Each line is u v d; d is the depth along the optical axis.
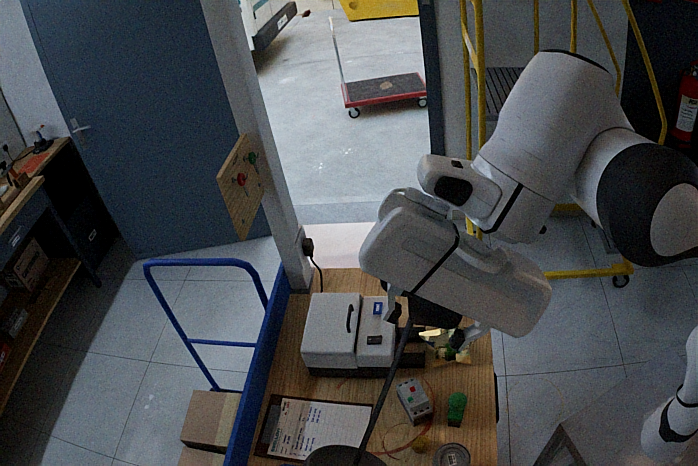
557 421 1.614
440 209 0.410
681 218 0.264
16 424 1.913
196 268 2.700
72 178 2.756
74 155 2.612
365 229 2.719
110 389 2.079
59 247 2.631
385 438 0.891
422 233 0.408
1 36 2.038
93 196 2.848
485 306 0.432
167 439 1.833
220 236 2.778
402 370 1.014
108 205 2.534
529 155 0.350
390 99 3.688
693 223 0.268
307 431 0.927
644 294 1.972
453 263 0.420
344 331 0.980
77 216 2.669
